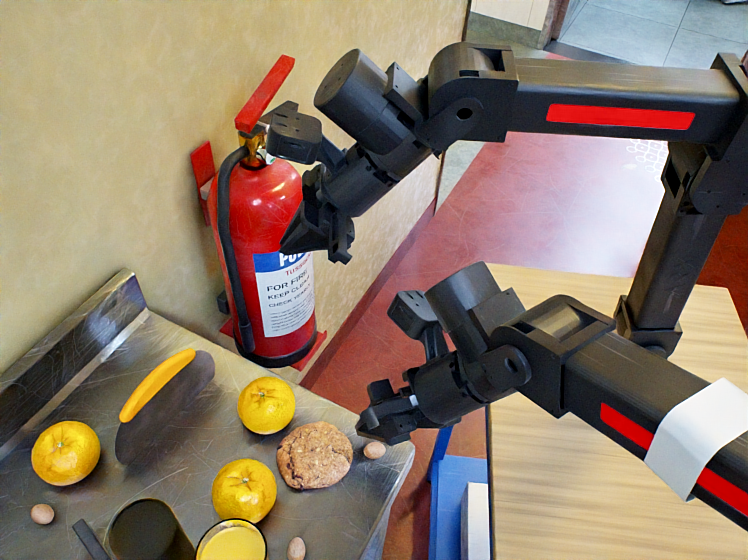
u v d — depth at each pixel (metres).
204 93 0.820
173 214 0.861
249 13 0.840
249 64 0.886
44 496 0.668
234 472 0.639
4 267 0.637
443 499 1.399
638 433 0.374
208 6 0.762
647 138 0.519
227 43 0.823
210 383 0.775
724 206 0.549
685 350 0.874
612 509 0.710
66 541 0.638
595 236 2.256
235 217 0.802
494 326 0.488
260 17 0.866
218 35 0.800
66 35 0.597
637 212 2.363
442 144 0.520
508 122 0.508
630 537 0.689
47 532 0.643
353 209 0.581
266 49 0.909
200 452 0.712
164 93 0.752
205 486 0.685
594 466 0.745
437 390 0.539
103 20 0.629
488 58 0.516
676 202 0.574
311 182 0.612
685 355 0.868
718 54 0.526
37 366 0.696
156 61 0.719
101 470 0.691
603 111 0.501
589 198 2.405
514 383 0.450
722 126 0.505
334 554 0.644
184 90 0.782
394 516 1.516
